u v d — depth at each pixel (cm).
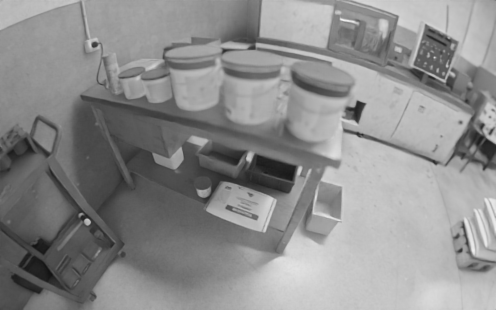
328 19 151.6
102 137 121.4
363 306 86.6
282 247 108.2
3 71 45.0
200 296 95.1
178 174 132.1
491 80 122.7
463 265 85.2
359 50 164.3
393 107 170.4
